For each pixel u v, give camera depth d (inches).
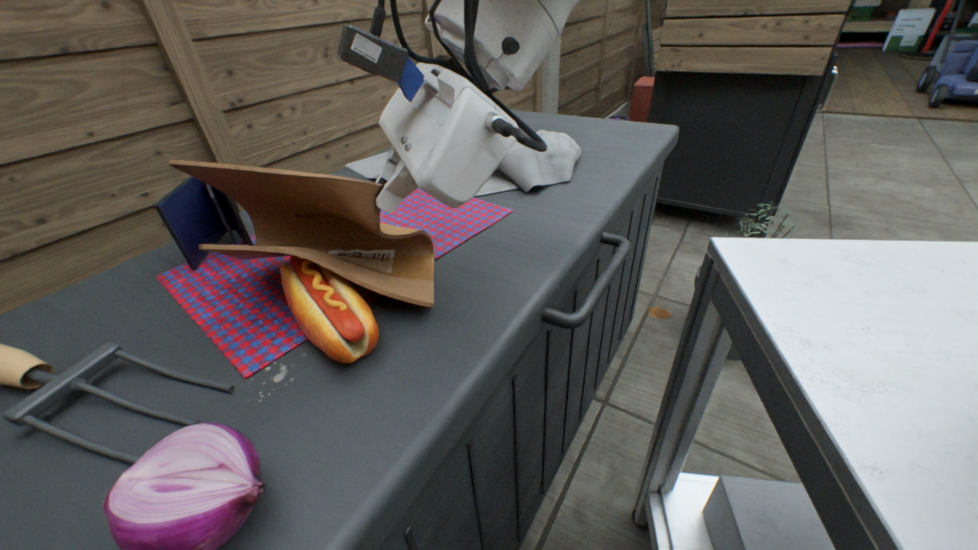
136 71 22.93
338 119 34.55
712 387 19.88
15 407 12.22
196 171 15.23
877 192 68.54
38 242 21.39
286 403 12.92
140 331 16.24
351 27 10.64
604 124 35.45
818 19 42.46
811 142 89.35
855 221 61.46
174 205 18.54
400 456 11.23
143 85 23.34
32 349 15.75
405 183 13.09
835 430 9.73
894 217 61.74
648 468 26.17
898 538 7.89
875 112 103.08
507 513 22.80
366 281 15.04
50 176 21.25
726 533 21.27
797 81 47.22
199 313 16.81
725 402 37.20
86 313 17.42
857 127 95.26
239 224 19.27
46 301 18.32
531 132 12.69
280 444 11.75
